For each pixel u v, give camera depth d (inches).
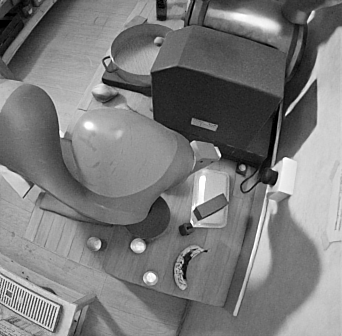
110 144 11.70
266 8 22.39
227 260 31.01
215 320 31.60
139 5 44.70
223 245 31.59
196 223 31.95
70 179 15.47
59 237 31.63
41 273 60.17
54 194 14.10
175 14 43.81
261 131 31.34
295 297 15.16
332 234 13.61
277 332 15.18
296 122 26.07
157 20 43.21
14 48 68.75
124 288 59.79
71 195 14.51
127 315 57.61
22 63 81.03
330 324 10.10
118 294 59.28
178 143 15.74
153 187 13.55
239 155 32.23
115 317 57.36
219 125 27.10
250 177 34.02
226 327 26.20
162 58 22.07
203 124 27.87
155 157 13.07
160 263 30.89
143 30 38.17
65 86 77.34
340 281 11.06
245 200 33.36
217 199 28.99
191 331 42.85
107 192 12.89
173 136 15.50
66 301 42.30
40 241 31.38
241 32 23.28
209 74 20.17
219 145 31.46
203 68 20.26
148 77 34.16
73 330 52.25
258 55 20.90
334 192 14.91
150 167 12.90
